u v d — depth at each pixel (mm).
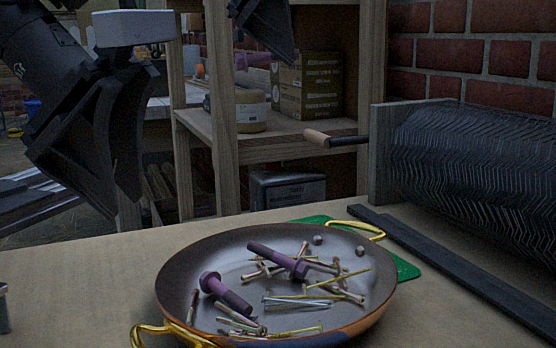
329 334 438
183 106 1569
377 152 837
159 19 414
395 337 500
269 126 1259
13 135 5671
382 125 827
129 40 369
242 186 2665
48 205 846
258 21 614
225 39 1012
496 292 555
